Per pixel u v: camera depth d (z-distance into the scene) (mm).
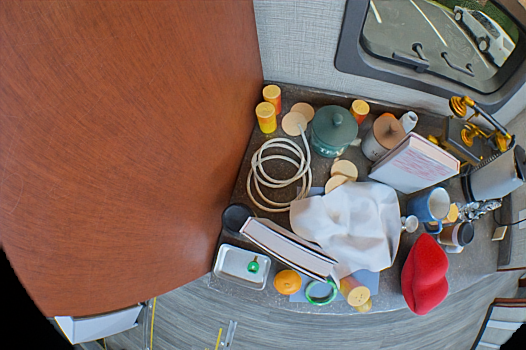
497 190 236
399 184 370
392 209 355
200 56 214
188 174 227
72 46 52
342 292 240
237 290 274
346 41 358
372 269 268
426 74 390
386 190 384
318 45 396
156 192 161
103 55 82
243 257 320
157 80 149
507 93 268
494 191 246
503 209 266
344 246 312
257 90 490
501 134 213
